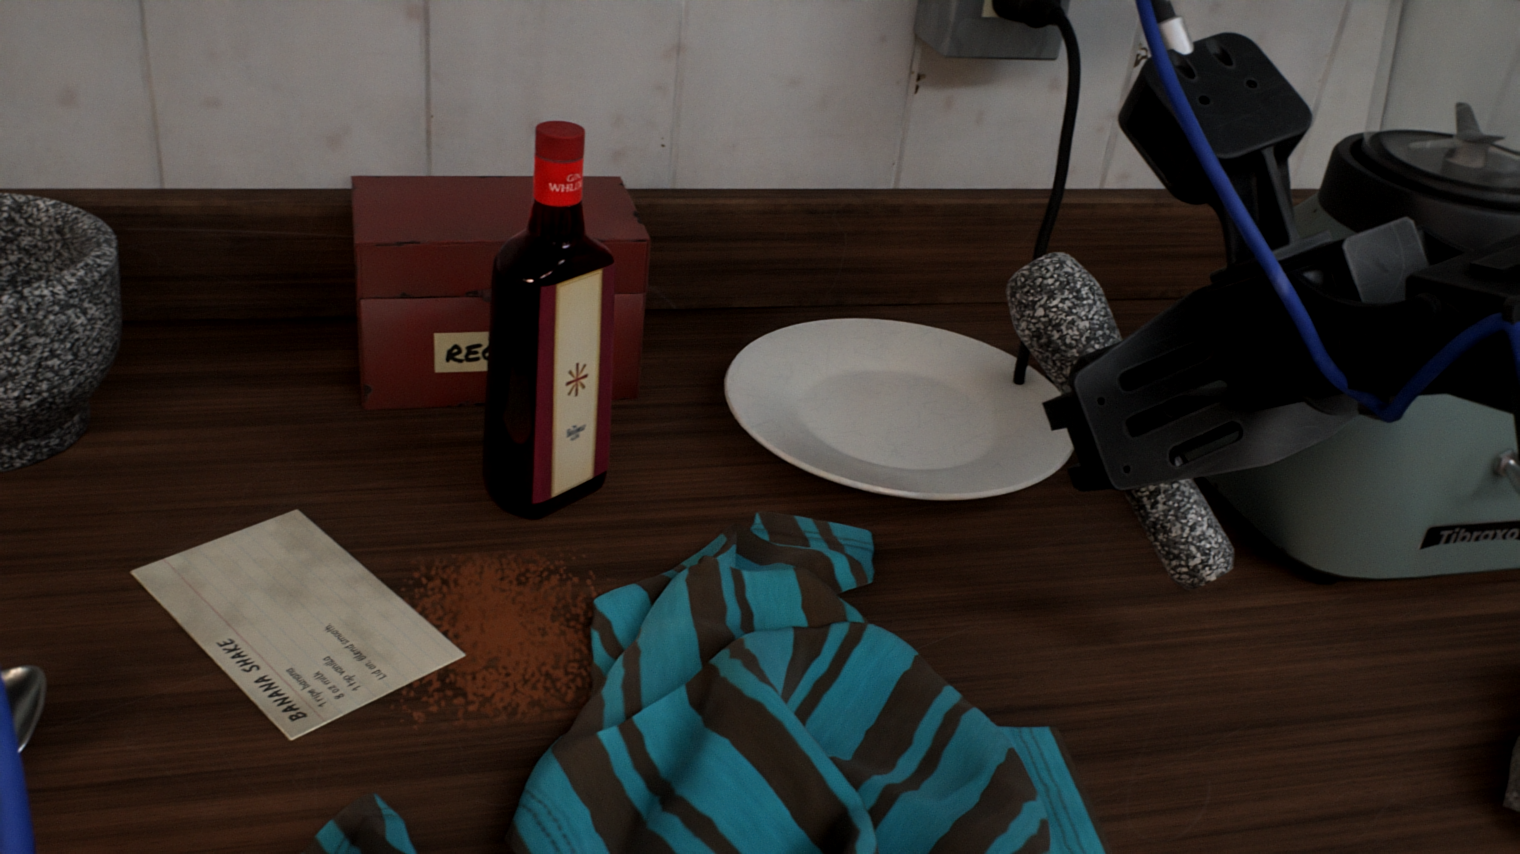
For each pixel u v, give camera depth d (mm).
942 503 690
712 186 833
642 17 771
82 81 718
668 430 724
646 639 549
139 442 667
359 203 703
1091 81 858
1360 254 428
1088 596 635
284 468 660
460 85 766
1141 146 481
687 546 638
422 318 693
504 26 755
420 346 700
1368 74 904
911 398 760
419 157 781
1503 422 625
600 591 604
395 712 528
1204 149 414
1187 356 504
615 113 795
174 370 728
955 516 681
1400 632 634
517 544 627
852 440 716
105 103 726
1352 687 597
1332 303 420
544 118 787
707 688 509
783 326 840
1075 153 882
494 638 569
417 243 672
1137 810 522
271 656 546
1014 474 683
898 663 549
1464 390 391
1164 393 483
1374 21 885
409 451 683
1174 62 473
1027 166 878
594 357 621
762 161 833
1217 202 469
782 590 588
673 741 498
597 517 651
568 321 599
